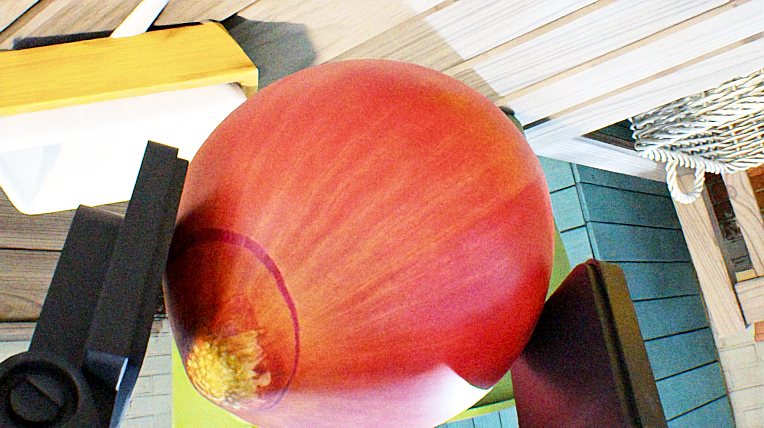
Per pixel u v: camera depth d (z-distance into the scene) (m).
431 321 0.121
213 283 0.120
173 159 0.123
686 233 1.358
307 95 0.137
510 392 0.427
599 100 0.595
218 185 0.130
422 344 0.122
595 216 2.480
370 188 0.123
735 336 2.889
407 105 0.134
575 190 2.483
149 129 0.405
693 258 1.349
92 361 0.096
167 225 0.115
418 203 0.123
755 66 0.584
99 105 0.341
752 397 2.805
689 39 0.506
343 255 0.119
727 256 1.348
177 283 0.127
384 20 0.404
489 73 0.501
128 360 0.098
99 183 0.400
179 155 0.412
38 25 0.350
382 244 0.120
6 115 0.328
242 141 0.134
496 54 0.475
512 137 0.144
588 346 0.135
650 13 0.457
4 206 2.073
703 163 1.158
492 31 0.443
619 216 2.621
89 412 0.091
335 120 0.130
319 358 0.117
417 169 0.126
